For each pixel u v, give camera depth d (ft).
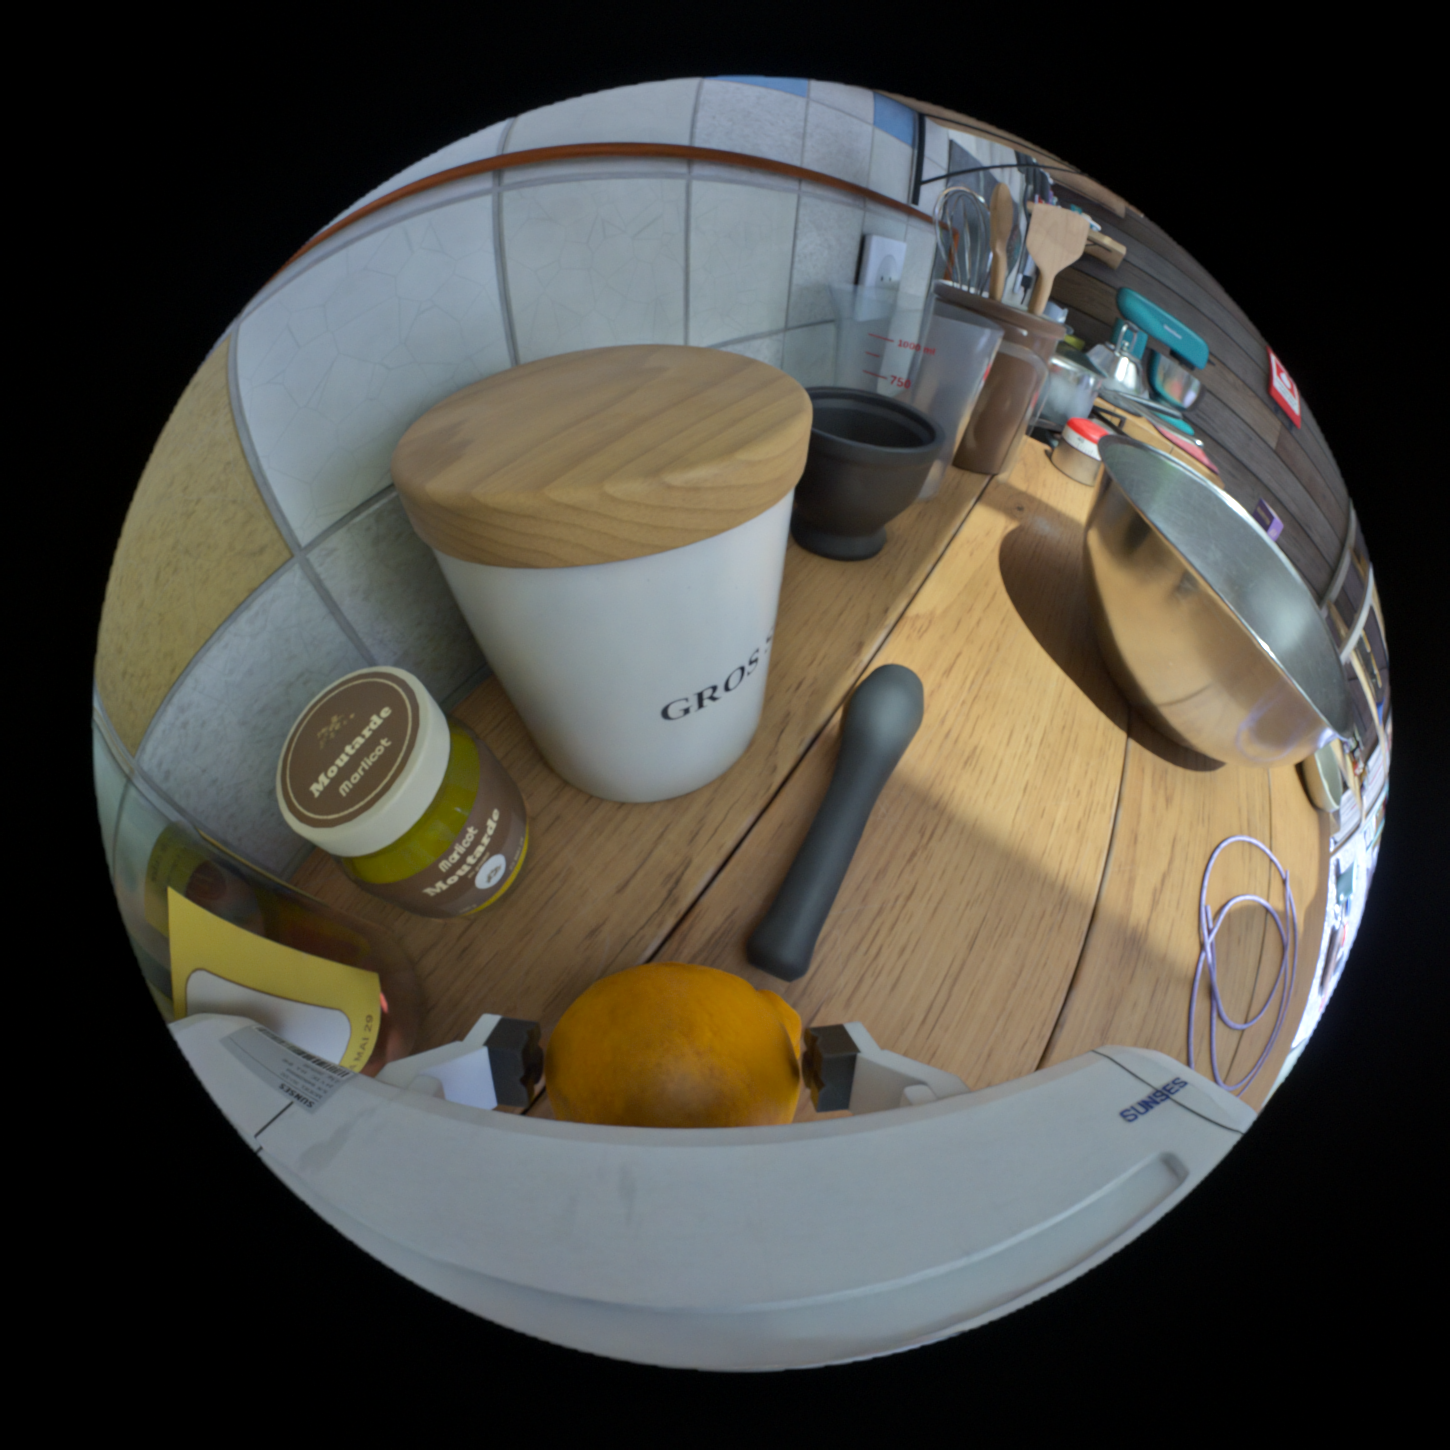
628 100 0.180
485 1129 0.167
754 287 0.727
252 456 0.269
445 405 0.357
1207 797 0.677
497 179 0.245
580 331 0.530
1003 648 0.842
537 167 0.263
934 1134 0.183
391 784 0.346
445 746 0.408
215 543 0.274
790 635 0.822
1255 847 0.613
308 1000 0.263
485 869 0.475
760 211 0.582
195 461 0.190
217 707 0.352
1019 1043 0.474
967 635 0.853
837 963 0.536
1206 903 0.561
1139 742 0.740
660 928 0.551
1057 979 0.518
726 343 0.786
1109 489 0.598
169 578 0.225
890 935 0.556
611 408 0.329
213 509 0.251
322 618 0.453
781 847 0.616
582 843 0.603
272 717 0.437
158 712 0.262
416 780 0.361
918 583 0.929
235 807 0.414
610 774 0.562
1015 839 0.631
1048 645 0.858
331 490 0.383
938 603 0.897
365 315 0.279
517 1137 0.167
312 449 0.333
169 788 0.295
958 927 0.562
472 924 0.531
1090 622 0.914
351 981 0.334
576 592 0.326
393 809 0.344
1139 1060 0.198
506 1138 0.165
